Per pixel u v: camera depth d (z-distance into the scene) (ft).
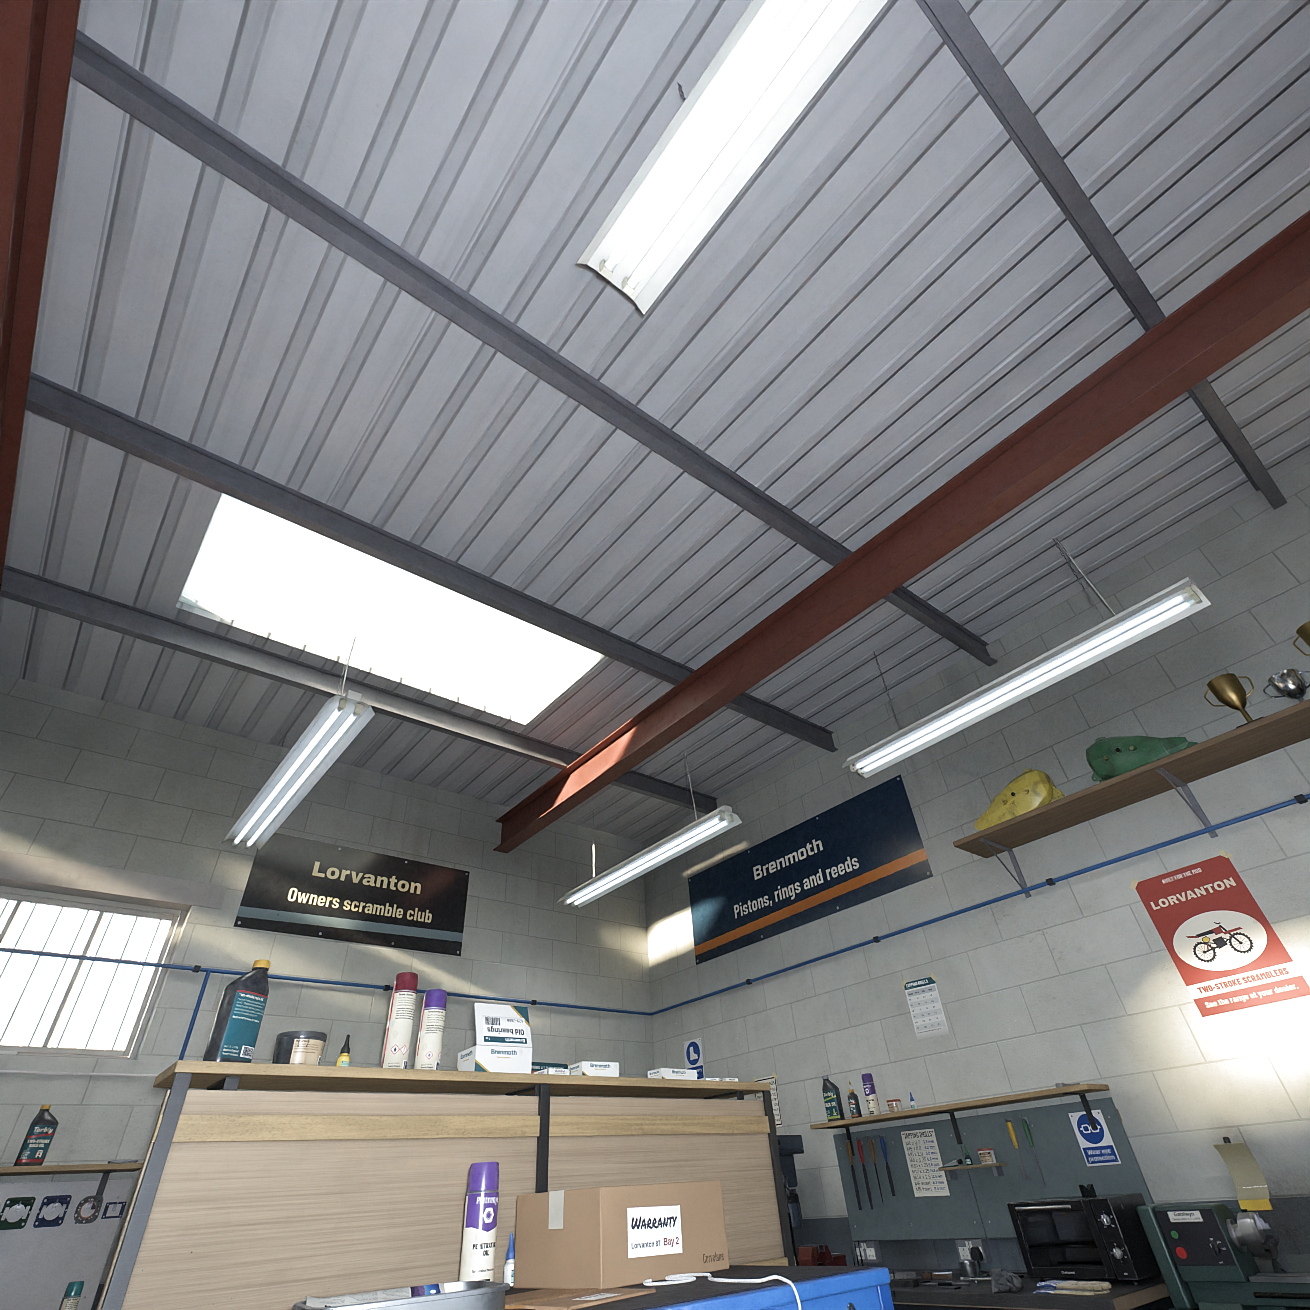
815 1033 14.727
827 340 9.274
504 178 7.591
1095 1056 10.808
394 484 10.657
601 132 7.320
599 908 19.509
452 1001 15.675
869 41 6.873
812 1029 14.816
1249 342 8.203
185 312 8.484
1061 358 9.693
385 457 10.270
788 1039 15.186
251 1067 4.951
